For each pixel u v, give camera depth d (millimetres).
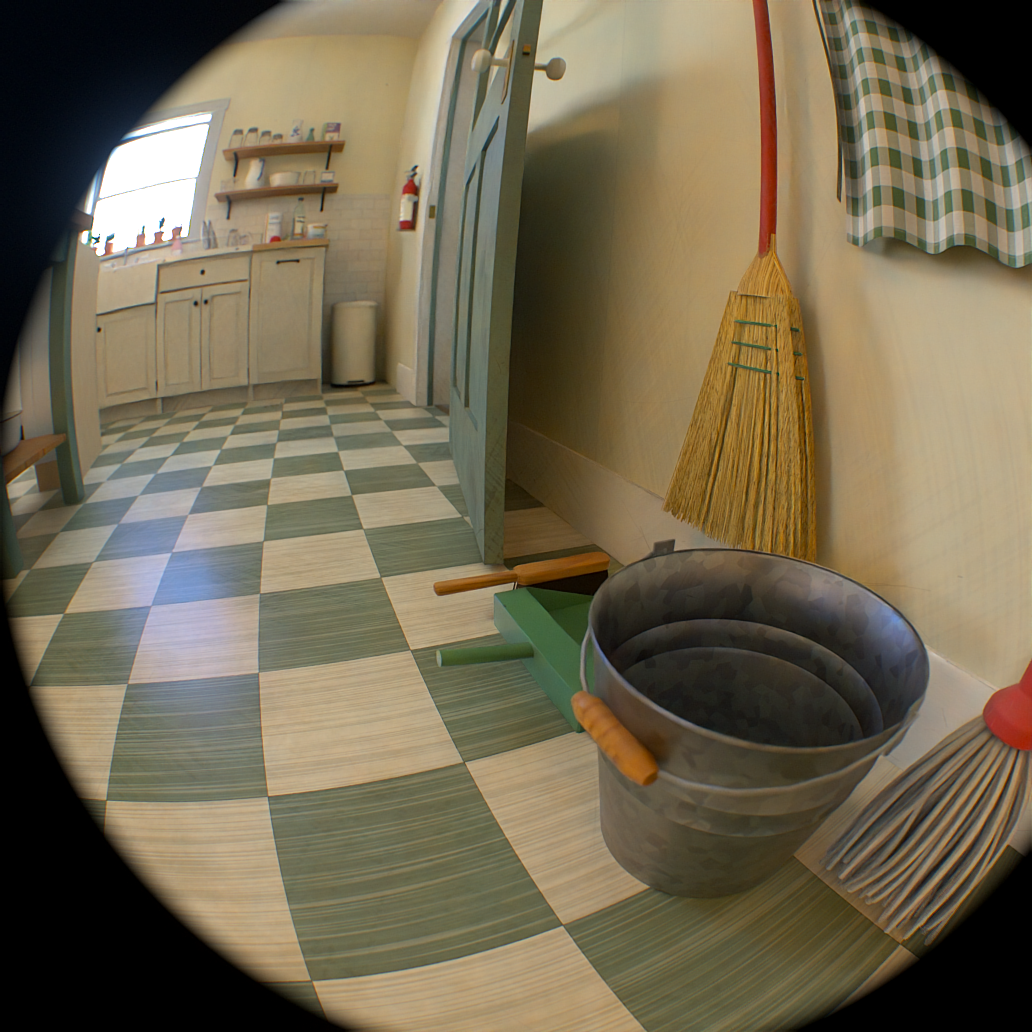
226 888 282
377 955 270
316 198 2736
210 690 537
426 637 740
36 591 589
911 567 503
